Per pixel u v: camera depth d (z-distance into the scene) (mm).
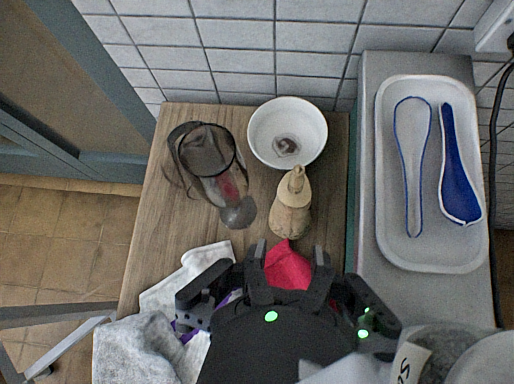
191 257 437
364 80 373
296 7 357
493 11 319
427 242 314
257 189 490
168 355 420
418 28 366
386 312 187
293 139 501
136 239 480
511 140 577
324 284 202
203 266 433
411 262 301
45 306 748
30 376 1001
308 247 462
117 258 1227
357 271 318
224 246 453
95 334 437
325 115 518
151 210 491
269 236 470
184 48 440
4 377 535
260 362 115
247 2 358
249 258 234
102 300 1187
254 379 108
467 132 335
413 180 324
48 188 1326
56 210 1297
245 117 525
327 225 469
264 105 468
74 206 1297
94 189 1312
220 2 361
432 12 344
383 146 335
